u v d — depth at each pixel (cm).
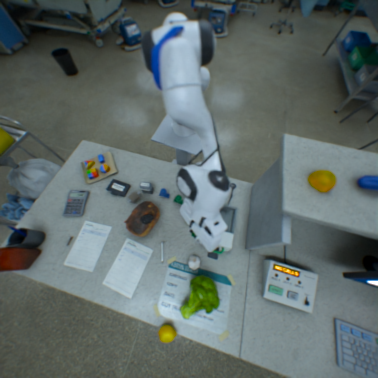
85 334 116.3
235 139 204.4
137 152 192.1
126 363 109.8
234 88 253.0
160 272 71.2
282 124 218.3
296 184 52.2
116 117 218.6
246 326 63.2
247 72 274.2
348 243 78.3
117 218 81.8
